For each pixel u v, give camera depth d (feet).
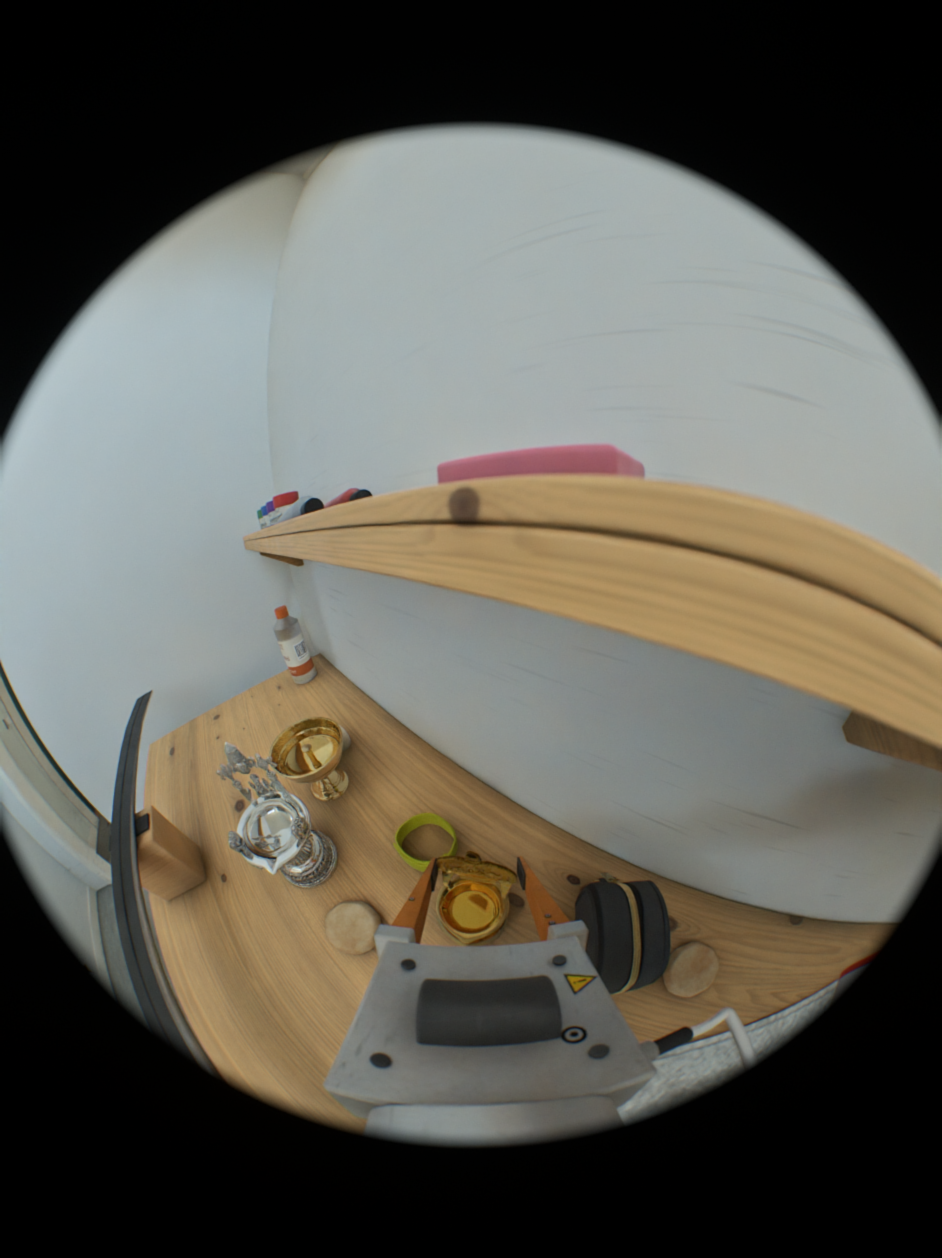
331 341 0.639
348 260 0.374
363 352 0.578
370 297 0.446
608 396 0.319
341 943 0.447
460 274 0.298
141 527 0.934
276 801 0.710
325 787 0.984
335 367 0.688
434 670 0.975
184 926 0.282
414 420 0.589
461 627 0.786
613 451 0.192
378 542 0.292
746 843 0.378
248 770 0.629
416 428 0.596
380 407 0.641
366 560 0.325
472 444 0.523
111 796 0.770
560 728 0.683
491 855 0.792
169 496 1.038
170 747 1.084
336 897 0.620
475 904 0.599
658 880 0.592
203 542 1.353
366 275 0.396
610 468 0.200
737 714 0.365
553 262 0.202
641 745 0.535
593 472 0.210
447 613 0.803
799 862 0.249
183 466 1.040
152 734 1.196
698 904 0.459
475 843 0.837
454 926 0.521
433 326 0.417
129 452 0.651
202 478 1.189
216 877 0.540
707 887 0.485
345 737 1.209
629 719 0.536
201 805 0.814
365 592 1.110
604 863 0.703
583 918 0.452
